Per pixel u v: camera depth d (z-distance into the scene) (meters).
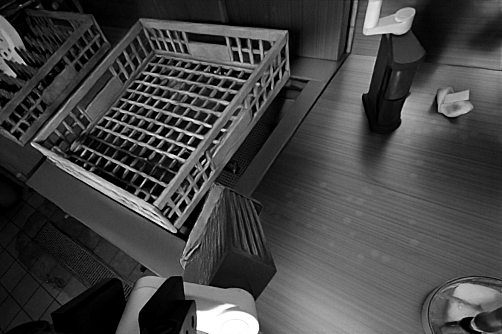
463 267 0.401
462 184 0.444
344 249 0.462
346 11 0.544
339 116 0.565
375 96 0.513
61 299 1.732
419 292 0.406
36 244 1.993
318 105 0.592
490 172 0.438
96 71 0.733
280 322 0.449
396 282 0.420
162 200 0.497
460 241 0.415
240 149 0.824
